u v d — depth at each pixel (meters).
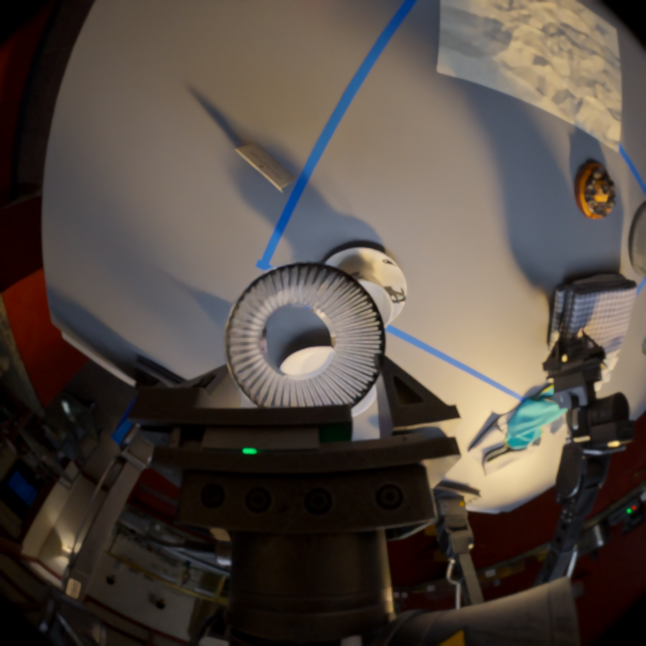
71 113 0.295
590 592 0.736
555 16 0.136
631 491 0.795
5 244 0.667
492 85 0.242
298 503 0.071
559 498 0.274
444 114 0.281
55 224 0.426
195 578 4.148
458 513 0.648
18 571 1.207
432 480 0.092
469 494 0.692
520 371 0.473
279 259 0.422
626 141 0.210
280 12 0.223
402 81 0.267
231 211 0.390
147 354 0.580
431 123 0.292
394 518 0.066
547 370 0.367
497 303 0.410
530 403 0.494
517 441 0.561
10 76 0.471
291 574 0.057
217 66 0.272
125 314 0.526
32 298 0.722
